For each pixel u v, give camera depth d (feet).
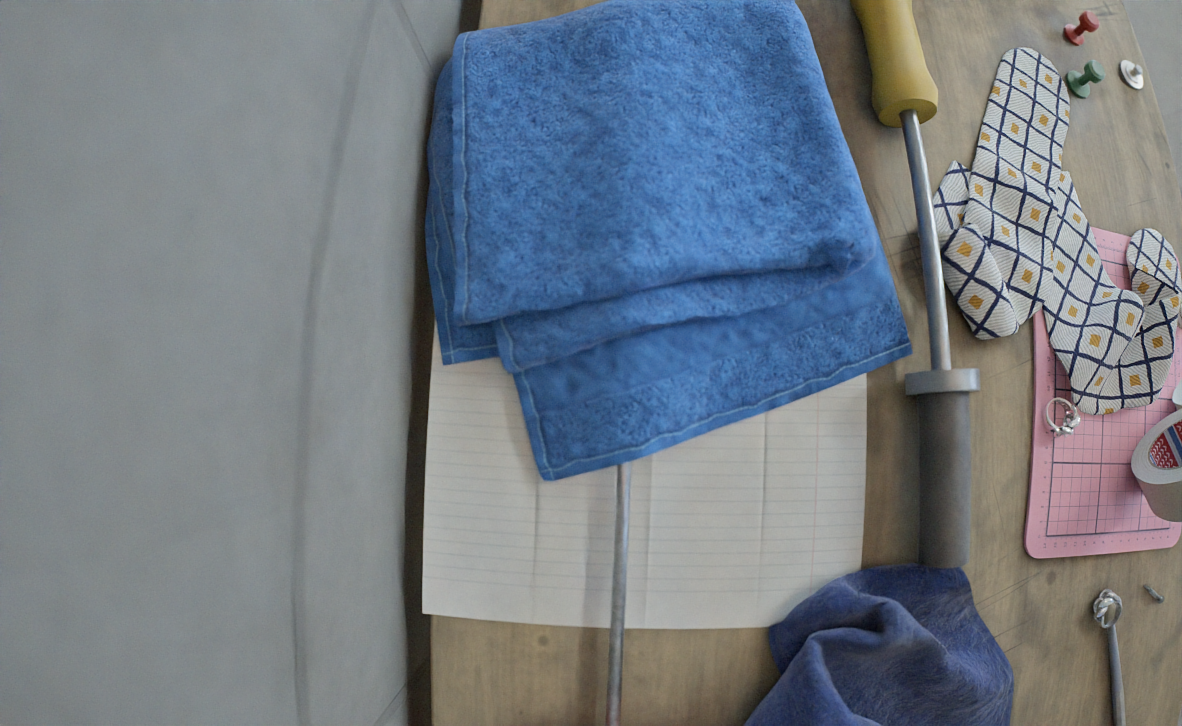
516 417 1.081
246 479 0.557
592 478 1.061
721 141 1.049
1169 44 4.514
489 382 1.091
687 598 1.023
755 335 1.056
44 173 0.284
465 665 1.004
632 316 0.974
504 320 1.045
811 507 1.047
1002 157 1.144
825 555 1.032
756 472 1.060
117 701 0.322
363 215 0.861
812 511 1.046
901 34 1.067
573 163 1.030
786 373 1.061
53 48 0.270
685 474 1.061
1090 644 0.976
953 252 1.046
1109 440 1.045
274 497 0.614
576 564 1.036
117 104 0.344
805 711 0.849
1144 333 1.033
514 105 1.069
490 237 1.033
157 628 0.389
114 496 0.360
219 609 0.485
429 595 1.026
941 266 1.031
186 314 0.459
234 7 0.470
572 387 1.030
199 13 0.420
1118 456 1.038
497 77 1.074
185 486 0.453
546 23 1.095
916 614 0.973
